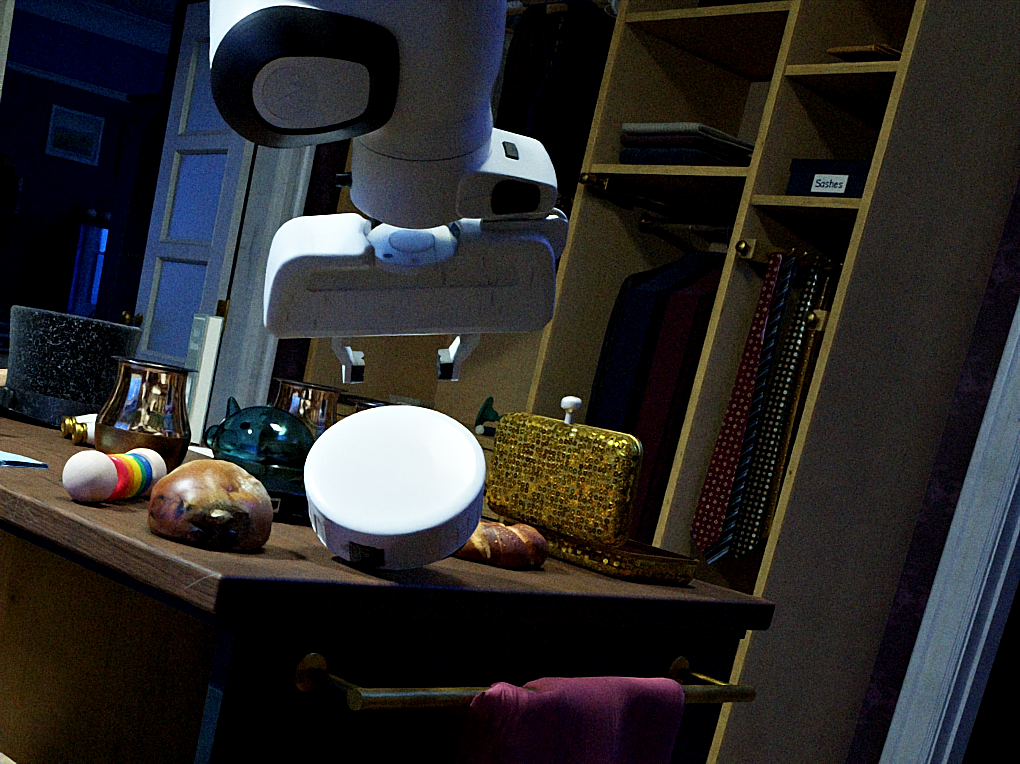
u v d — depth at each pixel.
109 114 9.141
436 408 4.747
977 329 3.366
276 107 0.857
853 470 3.252
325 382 4.474
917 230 3.127
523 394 4.451
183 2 5.956
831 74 3.092
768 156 3.223
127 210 6.293
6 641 1.383
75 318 1.853
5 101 8.727
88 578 1.416
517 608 1.172
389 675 1.135
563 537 1.398
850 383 3.148
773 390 3.407
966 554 3.360
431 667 1.160
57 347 1.869
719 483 3.355
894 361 3.221
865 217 3.010
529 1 4.088
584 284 3.698
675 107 3.704
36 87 8.814
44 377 1.886
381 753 1.155
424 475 1.103
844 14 3.233
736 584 3.622
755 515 3.447
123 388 1.410
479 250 0.955
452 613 1.130
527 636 1.216
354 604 1.067
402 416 1.148
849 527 3.309
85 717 1.462
